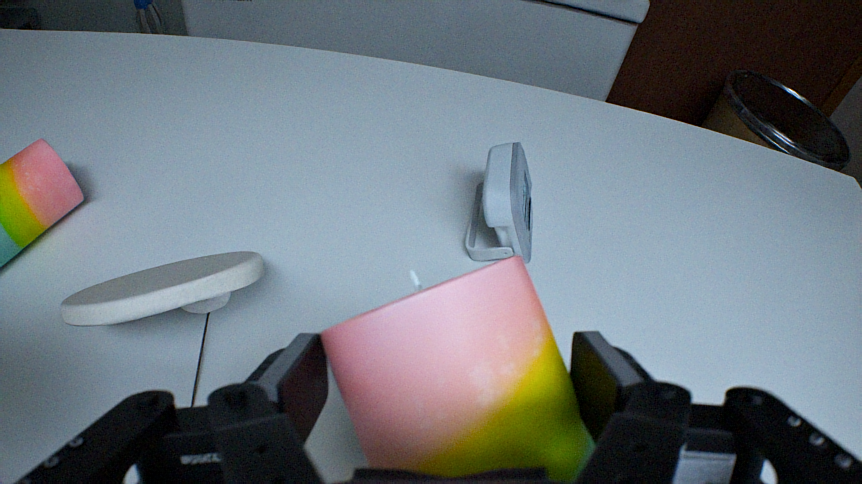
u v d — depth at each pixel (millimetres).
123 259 327
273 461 60
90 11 1531
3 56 492
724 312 368
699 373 327
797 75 1307
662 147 511
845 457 56
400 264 359
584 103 545
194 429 84
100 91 457
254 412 83
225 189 385
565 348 329
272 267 342
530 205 375
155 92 463
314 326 316
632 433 65
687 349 340
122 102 447
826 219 480
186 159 403
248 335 305
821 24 1150
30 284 300
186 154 407
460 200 411
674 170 486
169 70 492
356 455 265
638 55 1351
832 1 1087
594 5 835
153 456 80
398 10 894
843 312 386
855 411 314
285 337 308
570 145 485
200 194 378
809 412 311
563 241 396
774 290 392
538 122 504
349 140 444
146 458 80
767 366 336
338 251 359
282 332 310
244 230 361
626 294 367
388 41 952
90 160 388
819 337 362
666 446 61
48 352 270
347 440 270
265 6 902
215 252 344
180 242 345
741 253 417
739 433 75
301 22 929
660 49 1324
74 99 444
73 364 269
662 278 383
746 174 507
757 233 440
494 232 392
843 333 368
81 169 380
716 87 1400
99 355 277
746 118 1028
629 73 1405
